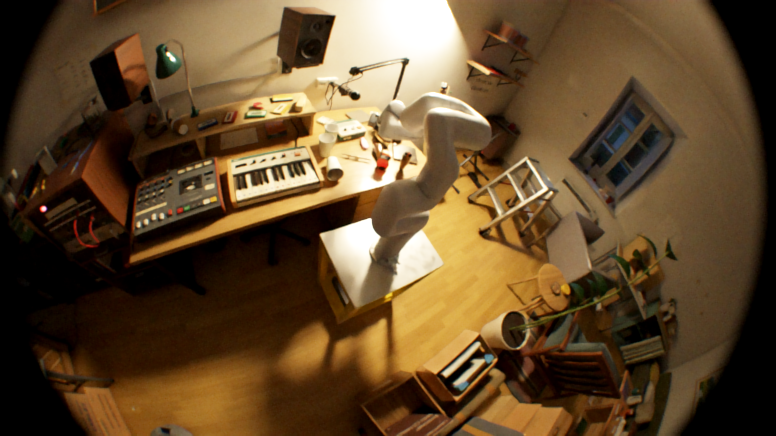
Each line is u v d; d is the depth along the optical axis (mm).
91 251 373
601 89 1499
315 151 1090
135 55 339
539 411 680
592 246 2045
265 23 723
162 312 829
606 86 1429
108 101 330
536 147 2517
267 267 1326
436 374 1014
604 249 1910
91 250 371
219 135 979
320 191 941
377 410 889
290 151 956
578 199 2100
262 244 1415
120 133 495
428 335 1316
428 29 1194
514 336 1169
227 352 881
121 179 507
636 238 1473
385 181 1087
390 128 745
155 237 550
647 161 1351
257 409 708
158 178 639
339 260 783
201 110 837
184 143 873
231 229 708
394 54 1269
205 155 863
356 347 1161
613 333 1505
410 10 1017
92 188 296
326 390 928
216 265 1199
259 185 814
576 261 1335
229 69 806
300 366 987
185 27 489
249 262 1302
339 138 1184
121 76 308
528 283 1806
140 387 386
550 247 1730
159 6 315
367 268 793
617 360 1251
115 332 511
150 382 465
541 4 1246
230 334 962
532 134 2508
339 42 1024
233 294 1129
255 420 650
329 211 1547
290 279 1327
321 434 712
